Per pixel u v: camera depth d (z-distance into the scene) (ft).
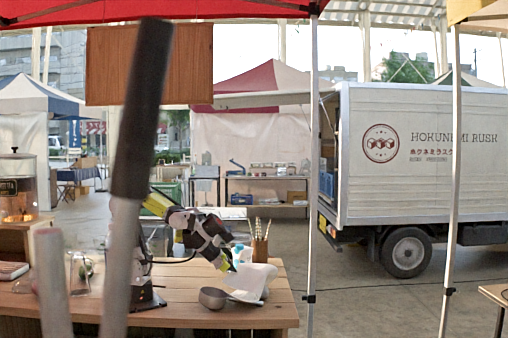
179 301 4.117
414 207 12.065
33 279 4.548
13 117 23.689
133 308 3.822
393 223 12.088
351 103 11.859
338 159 12.155
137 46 0.641
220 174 22.720
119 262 0.668
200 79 5.729
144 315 3.738
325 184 15.096
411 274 12.223
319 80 24.303
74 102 27.714
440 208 12.072
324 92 12.203
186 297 4.233
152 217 11.337
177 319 3.698
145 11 5.750
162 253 14.478
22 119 23.708
